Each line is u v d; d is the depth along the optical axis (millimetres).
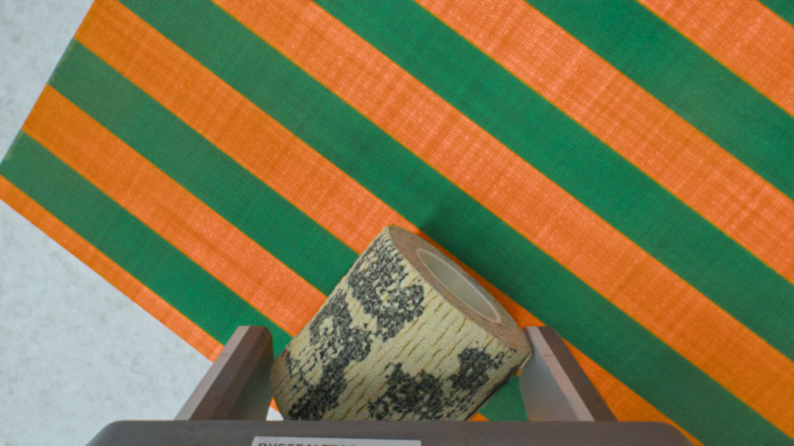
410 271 125
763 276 159
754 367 163
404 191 169
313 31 165
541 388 134
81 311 191
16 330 195
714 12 151
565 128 160
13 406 199
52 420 198
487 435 86
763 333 161
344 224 172
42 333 194
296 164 171
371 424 88
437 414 130
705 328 163
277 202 174
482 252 168
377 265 132
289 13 165
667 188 159
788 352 161
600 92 158
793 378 162
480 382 129
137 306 188
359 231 172
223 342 183
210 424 88
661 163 158
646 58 155
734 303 161
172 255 181
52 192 183
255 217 175
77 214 183
